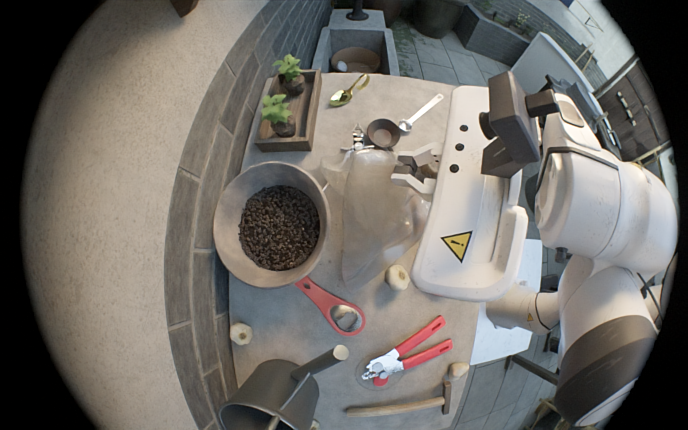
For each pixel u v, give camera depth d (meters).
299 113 0.421
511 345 0.476
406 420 0.302
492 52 1.396
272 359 0.336
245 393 0.207
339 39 1.025
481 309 0.508
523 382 0.907
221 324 0.337
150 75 0.127
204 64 0.225
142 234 0.168
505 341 0.481
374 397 0.319
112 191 0.116
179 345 0.203
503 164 0.095
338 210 0.390
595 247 0.063
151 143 0.169
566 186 0.077
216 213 0.287
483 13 1.134
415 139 0.417
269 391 0.225
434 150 0.163
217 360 0.292
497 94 0.066
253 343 0.342
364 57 1.124
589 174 0.059
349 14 0.960
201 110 0.259
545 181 0.115
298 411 0.212
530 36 1.138
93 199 0.087
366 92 0.441
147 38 0.088
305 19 0.681
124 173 0.132
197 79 0.223
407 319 0.352
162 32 0.106
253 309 0.356
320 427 0.300
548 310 0.271
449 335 0.342
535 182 1.075
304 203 0.336
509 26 1.057
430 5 1.083
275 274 0.310
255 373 0.279
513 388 0.906
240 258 0.308
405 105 0.434
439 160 0.169
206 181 0.308
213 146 0.316
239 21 0.263
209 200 0.322
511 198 0.108
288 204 0.337
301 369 0.239
